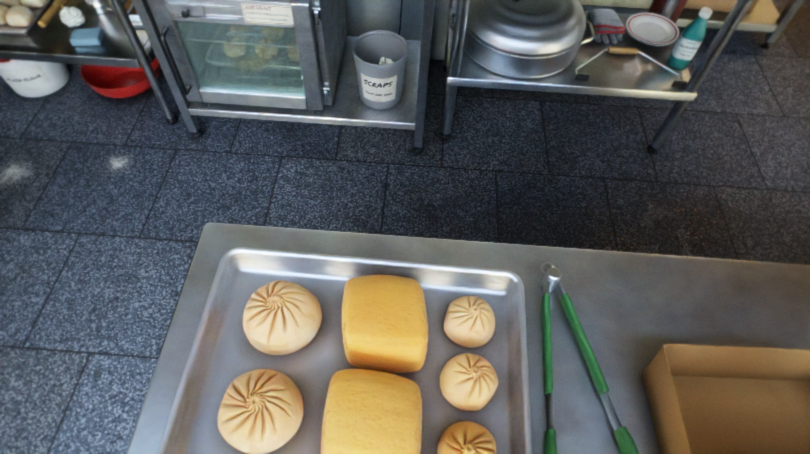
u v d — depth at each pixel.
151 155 1.926
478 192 1.862
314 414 0.540
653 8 2.003
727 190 1.894
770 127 2.084
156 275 1.644
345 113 1.861
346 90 1.930
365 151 1.961
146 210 1.785
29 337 1.519
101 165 1.893
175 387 0.555
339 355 0.576
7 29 1.844
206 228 0.671
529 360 0.581
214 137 1.984
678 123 2.085
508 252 0.661
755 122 2.099
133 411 1.408
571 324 0.591
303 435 0.528
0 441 1.357
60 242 1.704
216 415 0.537
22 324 1.541
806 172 1.952
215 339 0.578
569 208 1.831
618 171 1.934
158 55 1.668
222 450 0.518
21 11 1.832
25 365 1.472
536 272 0.645
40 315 1.558
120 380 1.454
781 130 2.076
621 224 1.797
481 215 1.805
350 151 1.960
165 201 1.808
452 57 1.693
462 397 0.524
